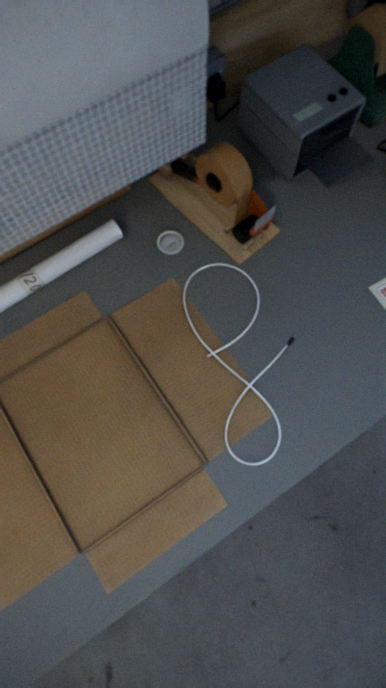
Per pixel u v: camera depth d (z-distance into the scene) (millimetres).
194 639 1446
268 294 873
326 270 889
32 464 767
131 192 961
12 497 749
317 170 898
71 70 457
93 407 800
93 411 797
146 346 838
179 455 769
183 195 945
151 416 793
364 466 1623
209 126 1020
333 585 1494
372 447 1646
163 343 840
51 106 473
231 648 1436
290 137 860
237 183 784
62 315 861
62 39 436
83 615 690
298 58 900
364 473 1615
